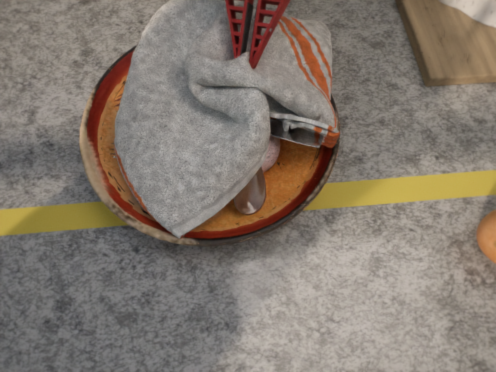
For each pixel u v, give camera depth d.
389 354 0.394
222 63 0.364
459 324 0.406
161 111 0.395
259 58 0.401
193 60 0.375
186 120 0.398
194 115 0.401
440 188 0.470
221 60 0.373
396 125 0.507
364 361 0.391
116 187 0.426
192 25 0.441
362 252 0.437
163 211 0.382
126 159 0.400
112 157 0.446
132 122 0.395
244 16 0.380
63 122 0.507
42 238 0.443
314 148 0.450
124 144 0.400
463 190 0.469
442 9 0.568
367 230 0.448
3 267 0.429
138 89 0.402
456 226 0.450
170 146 0.388
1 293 0.418
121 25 0.577
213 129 0.395
